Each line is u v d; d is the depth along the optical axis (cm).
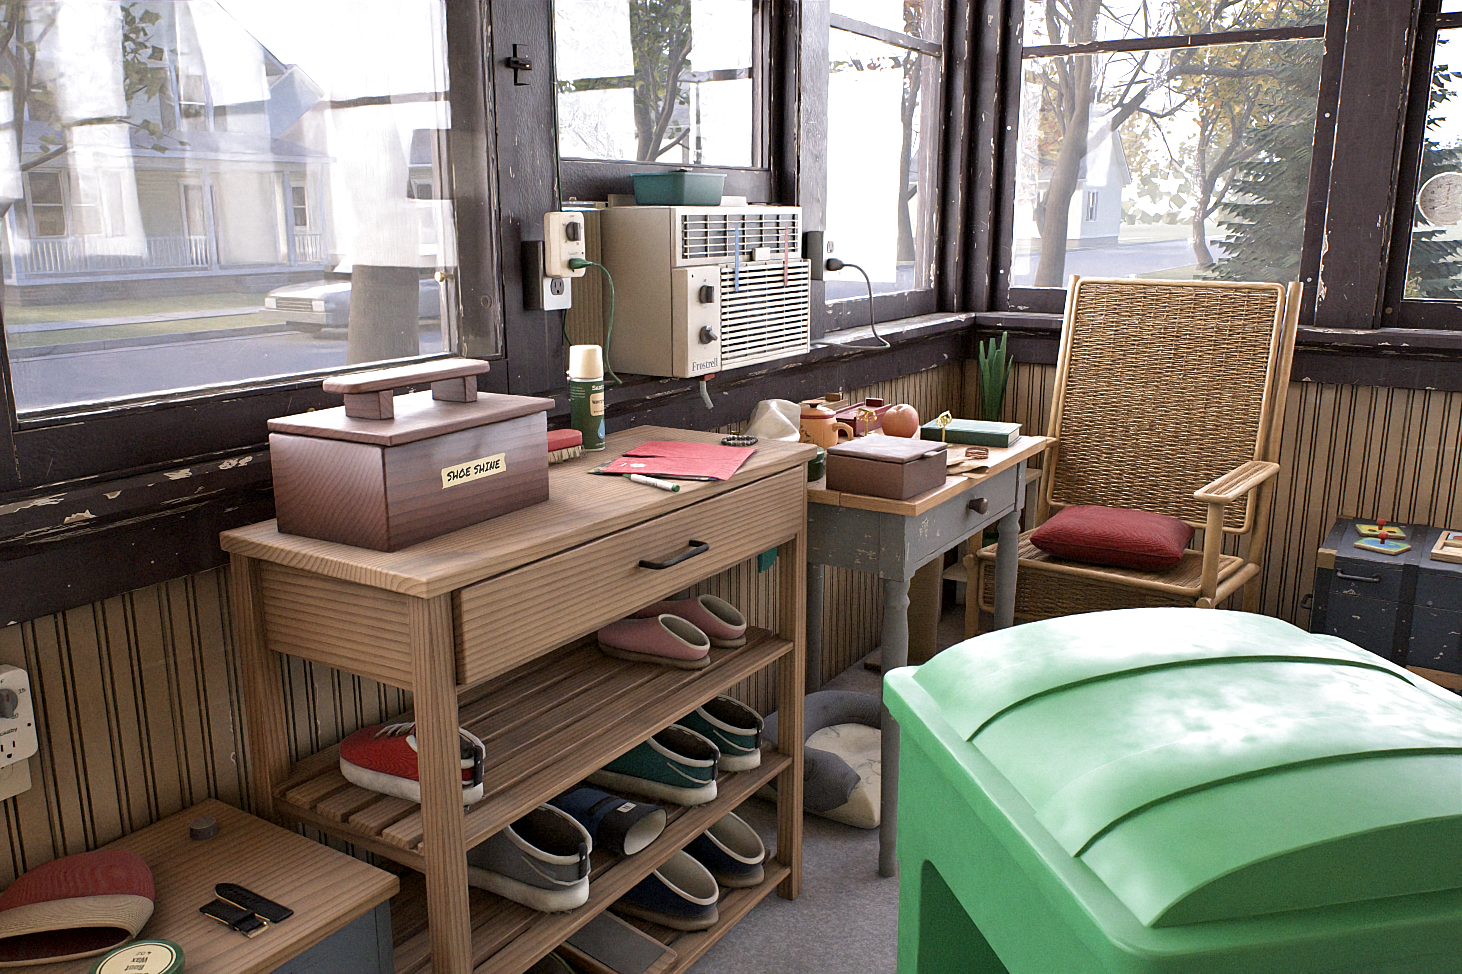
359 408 142.8
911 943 118.9
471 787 147.2
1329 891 79.3
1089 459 313.3
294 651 146.8
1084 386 314.1
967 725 105.4
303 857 141.7
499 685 185.9
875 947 201.6
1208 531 254.2
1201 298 297.4
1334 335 305.4
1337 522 295.3
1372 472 312.2
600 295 223.1
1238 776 86.7
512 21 187.7
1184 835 81.8
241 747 161.4
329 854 142.4
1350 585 268.0
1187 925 77.2
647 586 161.8
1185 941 75.5
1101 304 311.9
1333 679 104.9
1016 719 102.6
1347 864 79.1
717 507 174.5
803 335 252.5
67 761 140.8
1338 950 76.8
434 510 141.9
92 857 133.0
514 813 146.4
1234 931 76.6
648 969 181.0
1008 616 262.9
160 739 150.9
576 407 191.6
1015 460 241.5
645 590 161.5
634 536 157.8
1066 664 108.4
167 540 146.2
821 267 274.9
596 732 168.9
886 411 272.2
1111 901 79.9
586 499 161.5
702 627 201.9
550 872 160.5
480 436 147.6
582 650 199.9
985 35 344.5
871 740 260.9
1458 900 80.0
